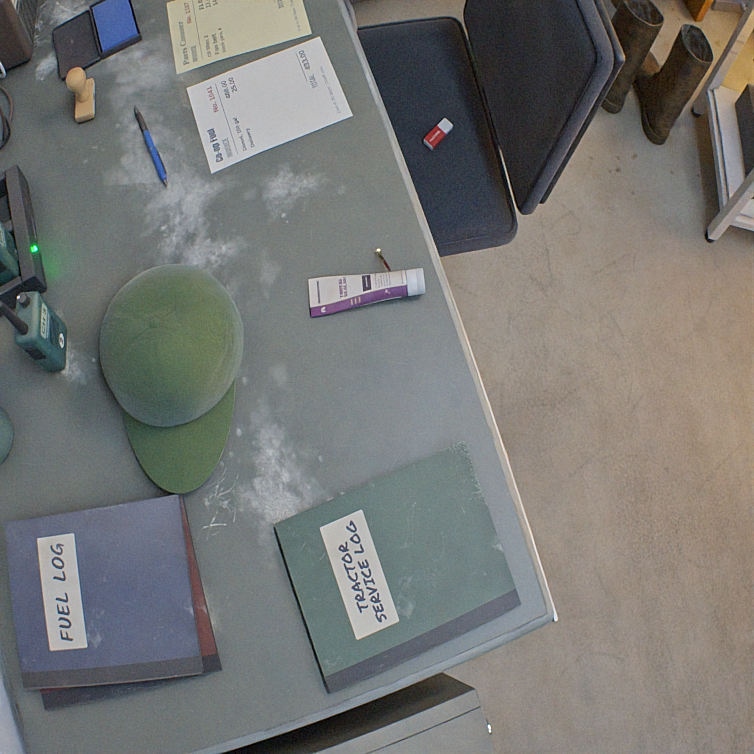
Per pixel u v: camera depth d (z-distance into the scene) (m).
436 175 1.347
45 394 0.932
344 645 0.860
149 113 1.039
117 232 0.991
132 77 1.056
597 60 0.940
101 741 0.826
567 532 1.665
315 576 0.879
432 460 0.917
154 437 0.902
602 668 1.590
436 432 0.938
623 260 1.836
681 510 1.684
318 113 1.044
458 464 0.917
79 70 0.975
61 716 0.831
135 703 0.842
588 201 1.872
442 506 0.904
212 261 0.984
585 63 0.968
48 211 0.997
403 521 0.898
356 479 0.921
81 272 0.975
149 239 0.989
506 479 0.929
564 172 1.890
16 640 0.828
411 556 0.888
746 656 1.596
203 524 0.901
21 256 0.923
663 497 1.691
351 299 0.962
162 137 1.029
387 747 0.874
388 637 0.864
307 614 0.868
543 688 1.577
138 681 0.838
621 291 1.814
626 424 1.731
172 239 0.990
